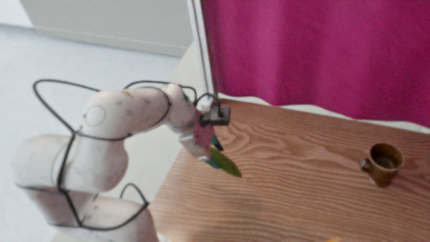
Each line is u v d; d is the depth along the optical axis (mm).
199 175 1145
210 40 1213
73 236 769
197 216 1051
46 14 10199
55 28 10465
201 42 1196
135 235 755
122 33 10032
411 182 1138
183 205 1075
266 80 1304
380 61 1140
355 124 1300
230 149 1216
